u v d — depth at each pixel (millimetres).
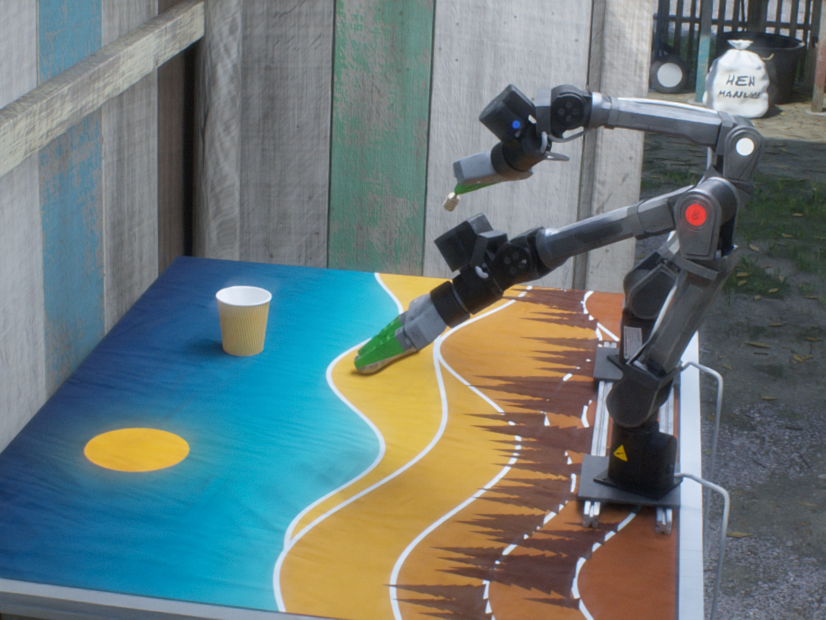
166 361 2772
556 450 2504
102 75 2831
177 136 3517
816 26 9167
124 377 2701
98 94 2820
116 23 3034
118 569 2110
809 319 5776
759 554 4143
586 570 2158
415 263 3662
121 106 3112
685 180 7283
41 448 2435
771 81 8867
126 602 2055
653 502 2290
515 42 3477
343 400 2650
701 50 8796
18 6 2549
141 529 2215
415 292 3140
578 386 2741
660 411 2606
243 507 2289
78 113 2729
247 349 2803
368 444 2499
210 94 3489
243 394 2656
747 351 5467
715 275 2177
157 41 3131
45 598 2083
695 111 2646
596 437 2503
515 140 2625
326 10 3517
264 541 2199
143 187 3301
